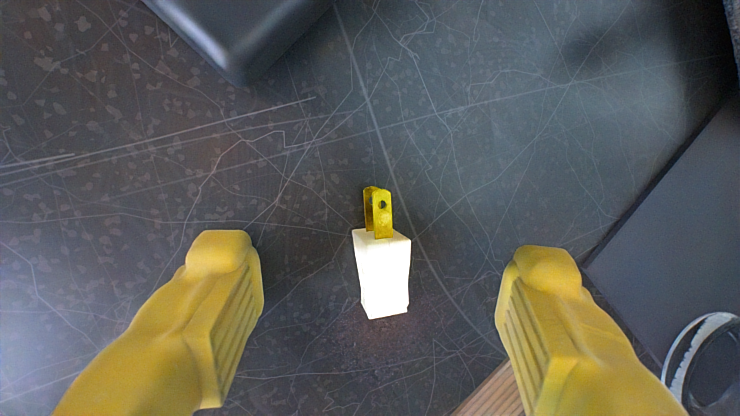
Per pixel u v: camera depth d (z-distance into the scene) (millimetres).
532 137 140
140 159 101
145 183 103
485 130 133
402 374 138
